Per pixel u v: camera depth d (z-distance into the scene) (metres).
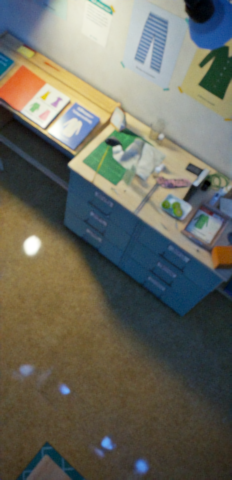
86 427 3.222
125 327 3.542
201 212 2.855
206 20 0.822
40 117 3.232
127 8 2.617
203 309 3.605
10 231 3.918
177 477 3.082
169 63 2.682
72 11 2.936
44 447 3.161
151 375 3.380
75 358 3.437
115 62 2.988
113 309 3.606
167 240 2.872
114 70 3.047
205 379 3.366
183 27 2.446
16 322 3.561
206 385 3.347
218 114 2.695
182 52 2.565
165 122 3.055
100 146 3.105
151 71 2.822
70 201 3.459
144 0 2.497
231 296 3.543
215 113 2.705
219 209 2.883
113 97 3.246
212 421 3.238
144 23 2.605
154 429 3.215
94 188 3.059
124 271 3.743
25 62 3.442
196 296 3.120
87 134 3.169
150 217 2.861
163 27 2.534
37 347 3.474
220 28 0.844
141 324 3.552
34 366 3.411
